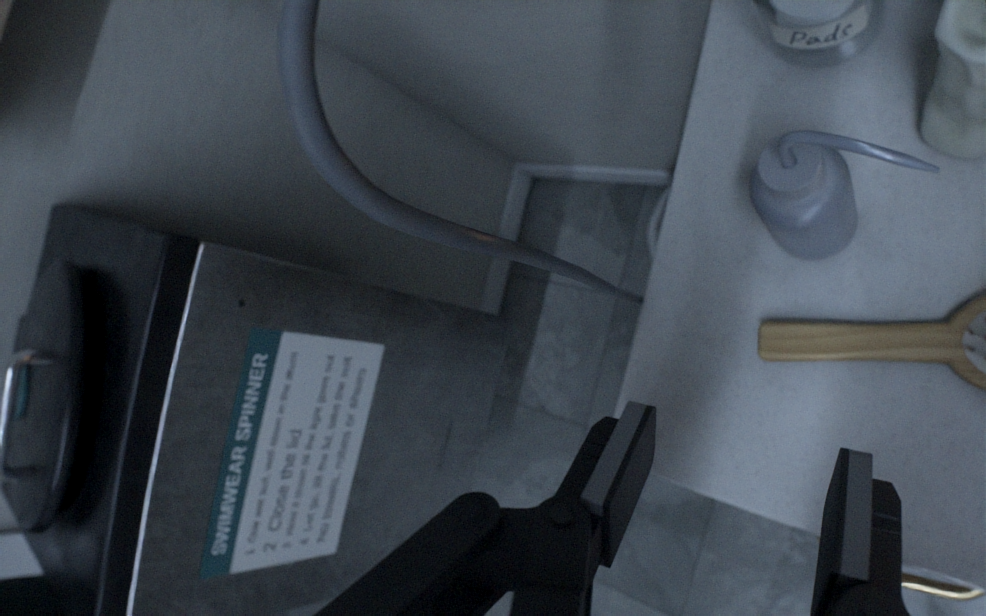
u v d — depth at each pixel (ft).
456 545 0.386
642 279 4.073
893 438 1.056
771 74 1.287
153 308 1.496
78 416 1.530
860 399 1.102
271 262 1.746
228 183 2.844
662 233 1.399
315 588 2.146
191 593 1.735
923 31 1.098
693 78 2.479
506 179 4.558
